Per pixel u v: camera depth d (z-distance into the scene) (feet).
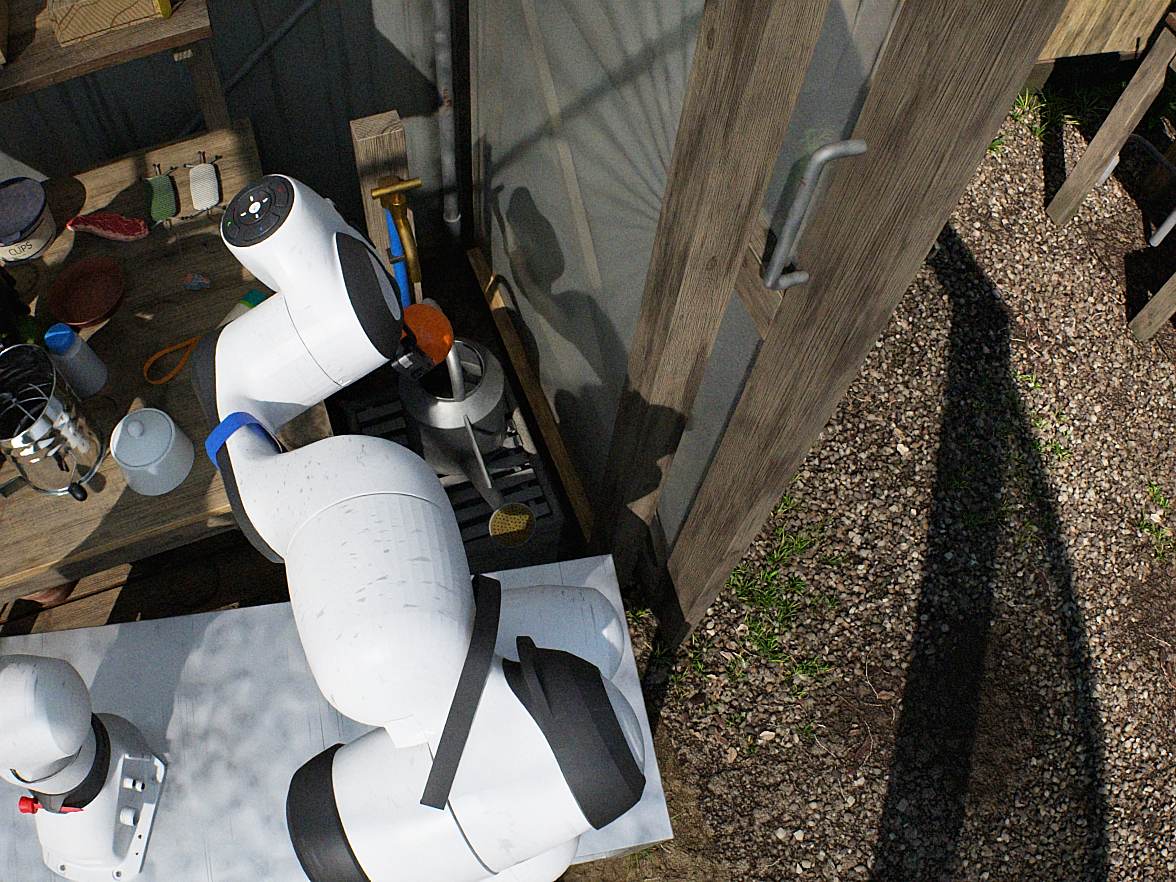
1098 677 6.116
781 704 5.914
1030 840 5.562
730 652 6.056
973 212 8.117
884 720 5.906
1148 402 7.316
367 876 1.581
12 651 3.685
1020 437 7.027
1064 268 7.913
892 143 2.247
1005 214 8.157
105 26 2.849
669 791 5.599
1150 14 8.404
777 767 5.718
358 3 5.401
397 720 1.609
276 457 1.958
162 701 3.674
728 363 7.093
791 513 6.525
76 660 3.706
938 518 6.638
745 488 3.919
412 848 1.567
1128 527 6.733
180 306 4.010
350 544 1.642
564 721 1.615
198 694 3.706
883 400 7.025
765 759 5.737
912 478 6.773
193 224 4.229
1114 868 5.499
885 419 6.960
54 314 3.855
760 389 3.483
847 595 6.269
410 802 1.576
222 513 3.637
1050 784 5.772
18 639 3.713
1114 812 5.668
